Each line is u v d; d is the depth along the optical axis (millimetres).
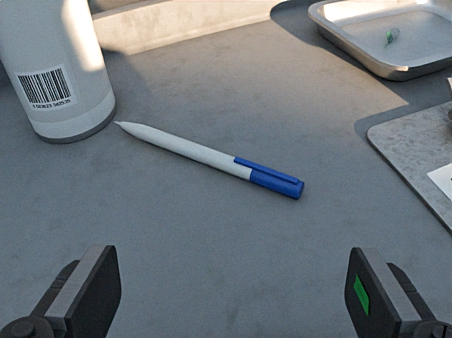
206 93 290
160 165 238
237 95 286
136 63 329
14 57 208
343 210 206
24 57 207
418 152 229
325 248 190
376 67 284
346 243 191
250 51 332
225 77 304
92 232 205
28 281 184
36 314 87
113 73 320
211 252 193
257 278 181
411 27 349
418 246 186
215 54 331
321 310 167
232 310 170
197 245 196
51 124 245
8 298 178
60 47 212
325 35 332
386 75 282
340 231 197
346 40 293
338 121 259
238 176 224
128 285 182
